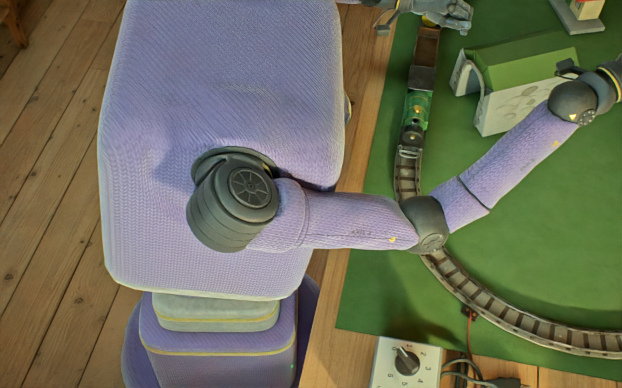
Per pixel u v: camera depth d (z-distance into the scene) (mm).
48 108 2562
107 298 2116
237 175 953
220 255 1170
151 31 1066
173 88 1005
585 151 1549
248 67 1057
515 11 1824
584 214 1449
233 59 1061
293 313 1596
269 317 1532
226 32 1093
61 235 2243
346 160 2451
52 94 2603
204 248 1153
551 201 1466
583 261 1382
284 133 1001
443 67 1695
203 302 1513
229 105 997
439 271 1348
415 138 1467
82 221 2276
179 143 977
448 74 1681
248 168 968
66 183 2364
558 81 1522
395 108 1612
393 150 1538
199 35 1077
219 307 1507
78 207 2308
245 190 944
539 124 1070
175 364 1610
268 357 1586
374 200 1068
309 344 1268
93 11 2882
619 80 1056
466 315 1304
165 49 1047
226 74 1040
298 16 1148
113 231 1130
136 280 1237
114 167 1002
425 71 1549
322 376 1233
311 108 1036
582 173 1512
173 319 1517
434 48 1670
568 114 1059
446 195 1113
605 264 1379
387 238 1071
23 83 2633
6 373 1971
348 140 2505
